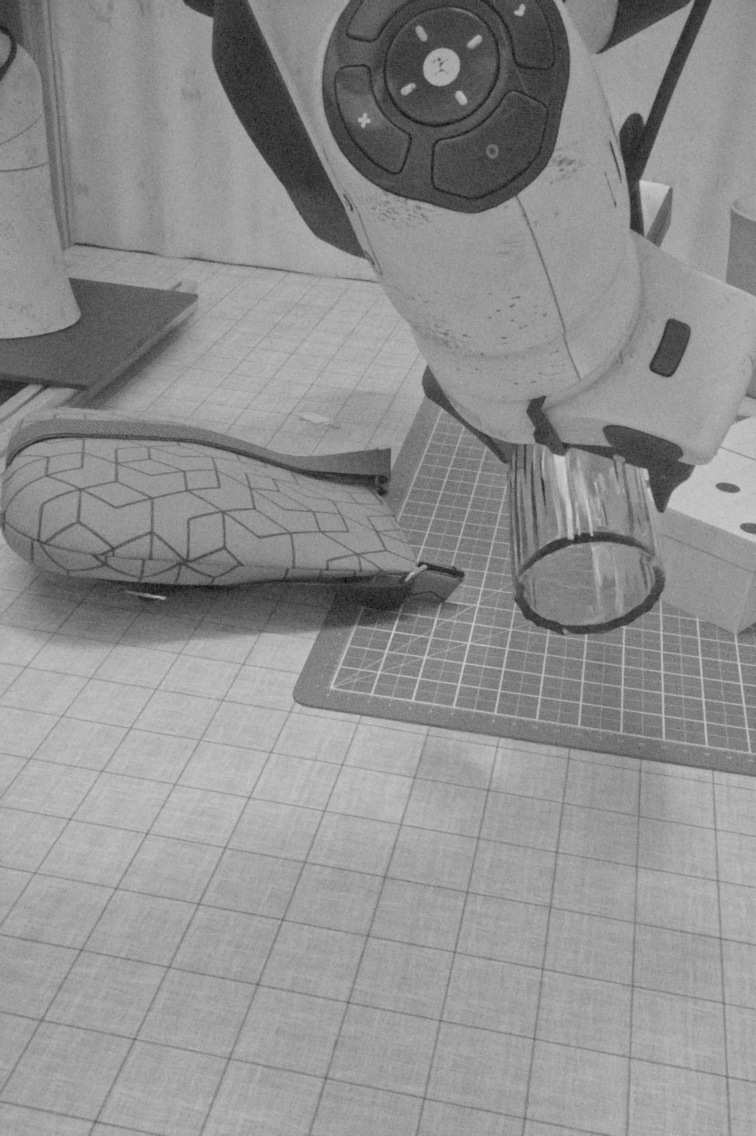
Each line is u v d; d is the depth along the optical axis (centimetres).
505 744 68.9
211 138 141.0
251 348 122.8
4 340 108.7
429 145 32.0
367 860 59.9
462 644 77.2
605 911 58.1
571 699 72.9
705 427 44.1
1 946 53.5
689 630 80.9
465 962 54.7
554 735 69.6
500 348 39.3
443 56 32.0
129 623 76.9
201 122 140.4
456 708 71.2
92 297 121.2
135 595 79.9
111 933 54.6
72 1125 46.2
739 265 116.0
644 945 56.4
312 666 73.8
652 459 52.0
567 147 32.4
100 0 134.7
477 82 31.8
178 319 126.7
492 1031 51.5
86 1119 46.5
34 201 106.0
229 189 143.6
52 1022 50.2
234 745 67.0
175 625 77.1
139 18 135.2
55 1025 50.1
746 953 56.5
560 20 31.7
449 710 70.9
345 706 70.5
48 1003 51.0
